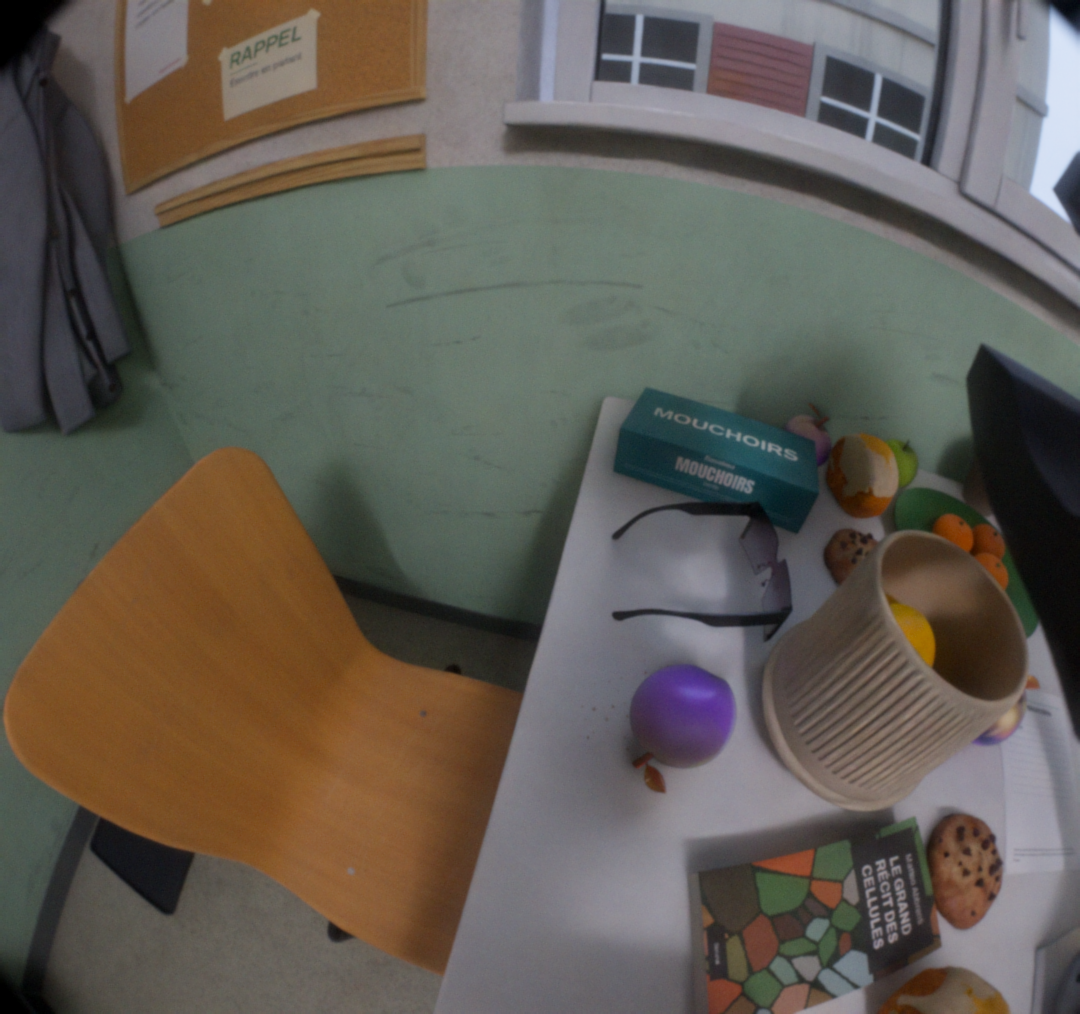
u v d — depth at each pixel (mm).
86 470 653
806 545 441
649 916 206
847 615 228
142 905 510
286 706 457
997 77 188
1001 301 383
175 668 320
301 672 483
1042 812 199
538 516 869
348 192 499
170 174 461
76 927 370
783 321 522
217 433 901
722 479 452
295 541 475
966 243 357
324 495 965
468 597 1112
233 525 390
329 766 496
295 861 402
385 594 1186
